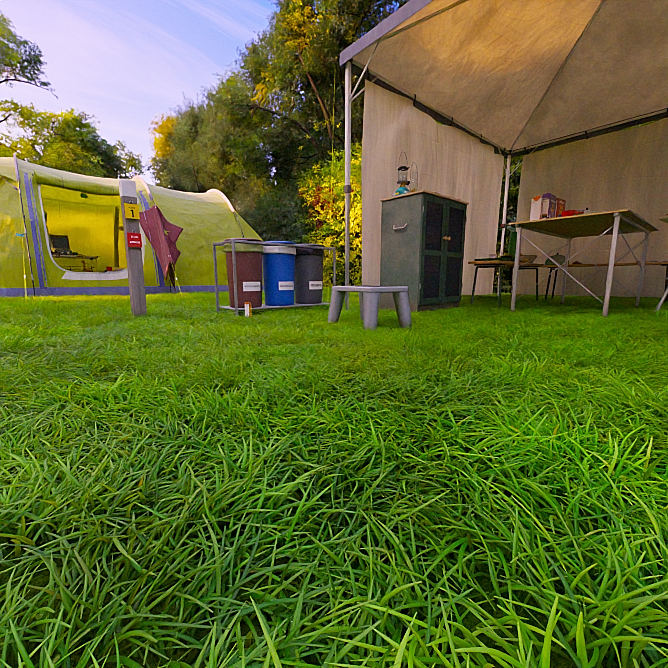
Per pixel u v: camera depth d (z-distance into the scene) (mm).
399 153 3018
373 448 507
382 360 1056
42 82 27177
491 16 2609
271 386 828
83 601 270
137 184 5619
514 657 232
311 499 403
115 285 4769
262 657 232
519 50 2985
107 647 253
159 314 2413
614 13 2838
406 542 337
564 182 3993
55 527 372
